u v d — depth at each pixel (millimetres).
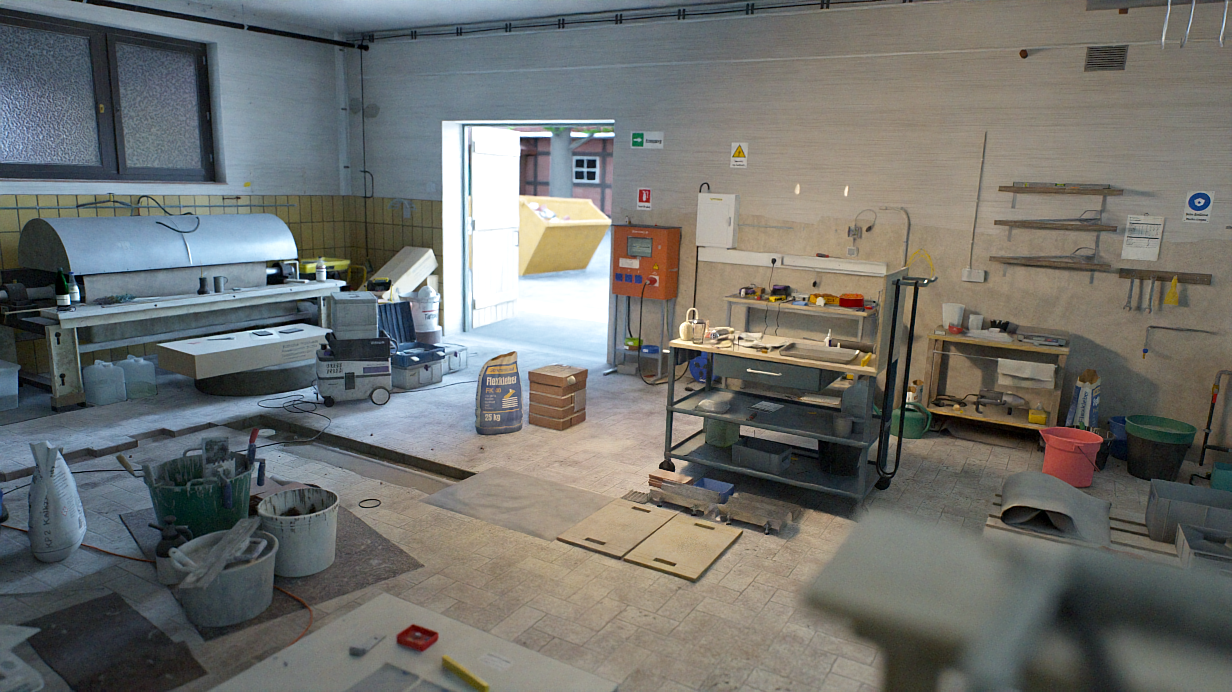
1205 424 5399
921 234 6113
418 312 7637
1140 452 5057
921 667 774
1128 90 5313
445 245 8594
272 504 3614
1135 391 5572
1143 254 5409
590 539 3926
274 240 7253
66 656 2866
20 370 6068
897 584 658
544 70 7574
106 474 4553
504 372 5428
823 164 6402
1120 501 4703
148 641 2974
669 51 6907
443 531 3984
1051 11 5458
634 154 7239
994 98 5717
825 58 6260
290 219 8527
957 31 5766
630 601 3386
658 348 7228
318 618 3172
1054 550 710
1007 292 5878
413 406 6095
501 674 2637
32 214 6435
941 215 6021
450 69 8136
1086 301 5633
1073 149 5525
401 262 8406
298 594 3341
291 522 3402
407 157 8624
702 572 3632
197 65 7602
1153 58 5218
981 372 6058
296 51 8334
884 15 5994
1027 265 5783
